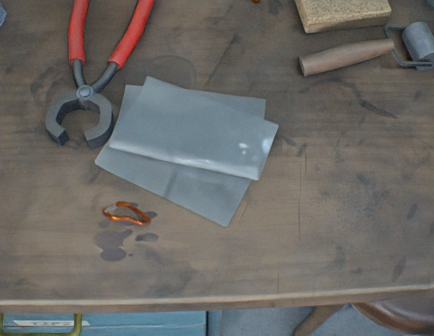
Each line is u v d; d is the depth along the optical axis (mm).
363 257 585
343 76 687
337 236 595
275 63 693
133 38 686
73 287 566
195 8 731
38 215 599
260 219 602
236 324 1164
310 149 641
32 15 724
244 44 706
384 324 822
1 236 588
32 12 726
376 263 582
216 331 892
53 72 683
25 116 654
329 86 680
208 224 599
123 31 712
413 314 774
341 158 637
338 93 676
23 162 627
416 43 676
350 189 620
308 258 584
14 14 725
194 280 572
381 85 683
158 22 719
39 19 721
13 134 643
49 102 663
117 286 567
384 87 681
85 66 687
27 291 562
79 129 647
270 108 664
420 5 745
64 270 573
